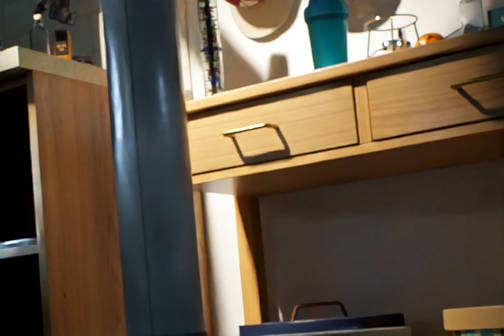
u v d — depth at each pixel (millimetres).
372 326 1841
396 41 1761
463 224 2018
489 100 1610
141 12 1480
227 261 2363
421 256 2071
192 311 1455
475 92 1625
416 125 1685
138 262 1457
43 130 1976
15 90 2056
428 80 1674
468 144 1735
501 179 1973
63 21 2362
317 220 2220
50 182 1974
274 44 2298
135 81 1473
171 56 1490
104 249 2086
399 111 1704
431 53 1658
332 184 2137
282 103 1845
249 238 2255
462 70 1639
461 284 2018
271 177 1956
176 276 1448
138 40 1476
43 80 1993
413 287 2080
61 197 1996
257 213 2278
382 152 1750
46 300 1934
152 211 1453
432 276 2055
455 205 2029
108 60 1510
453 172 2033
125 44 1482
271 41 2303
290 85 1819
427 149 1755
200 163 1954
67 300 1973
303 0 2254
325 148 1789
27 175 2455
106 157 2129
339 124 1773
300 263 2244
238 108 1903
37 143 1959
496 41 1600
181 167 1476
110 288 2087
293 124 1829
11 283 2366
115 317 2089
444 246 2041
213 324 2383
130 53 1478
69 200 2014
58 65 2036
